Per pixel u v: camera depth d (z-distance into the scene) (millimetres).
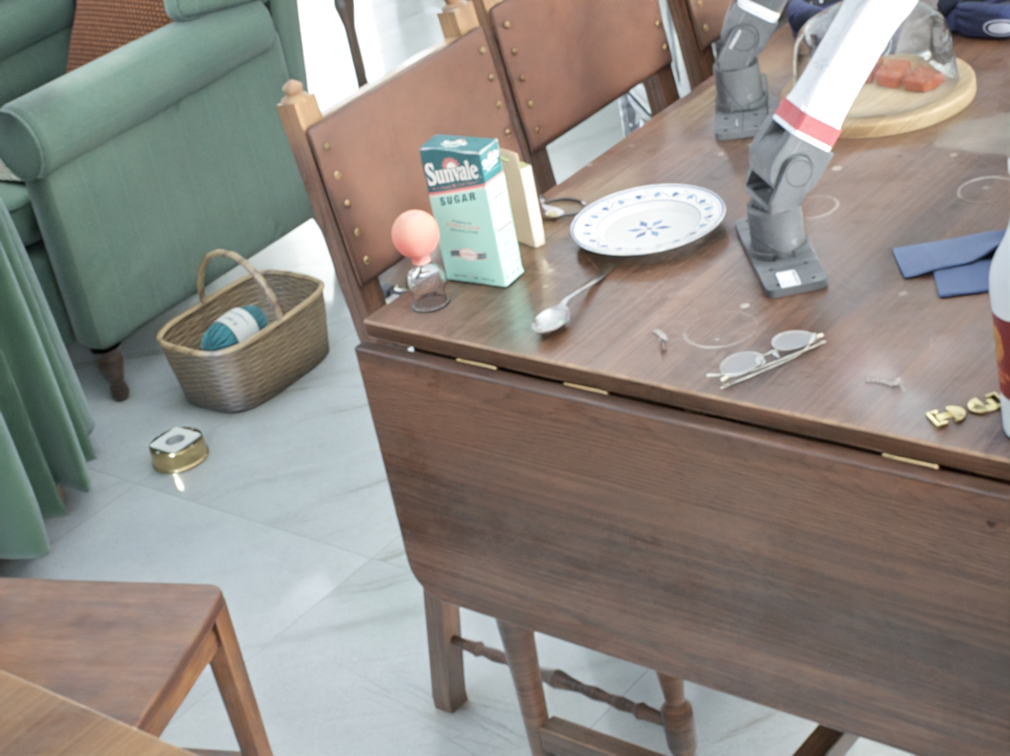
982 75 2653
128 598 2491
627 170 2595
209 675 3097
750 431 2018
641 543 2190
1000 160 2411
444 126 2643
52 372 3479
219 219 4061
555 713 2857
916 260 2214
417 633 3092
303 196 4244
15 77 4372
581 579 2288
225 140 4035
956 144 2475
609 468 2162
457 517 2380
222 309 4007
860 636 2044
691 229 2391
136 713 2275
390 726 2901
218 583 3324
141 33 4118
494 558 2374
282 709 2985
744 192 2467
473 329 2277
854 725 2116
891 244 2269
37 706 1401
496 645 3027
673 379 2090
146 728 2319
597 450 2160
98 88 3747
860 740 2685
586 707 2856
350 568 3289
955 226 2279
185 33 3911
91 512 3611
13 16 4334
